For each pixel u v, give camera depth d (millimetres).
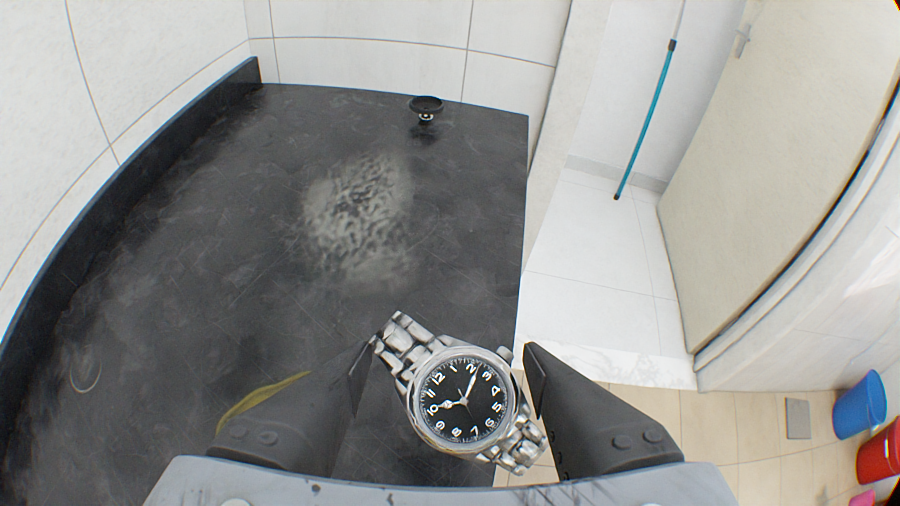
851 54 354
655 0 1084
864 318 569
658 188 1742
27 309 184
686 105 1377
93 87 238
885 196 328
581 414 81
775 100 749
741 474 799
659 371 1096
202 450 194
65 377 196
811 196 603
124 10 235
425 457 213
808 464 734
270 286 290
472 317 286
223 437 66
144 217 329
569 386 96
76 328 230
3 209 153
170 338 246
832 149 506
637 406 1018
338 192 368
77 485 138
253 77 512
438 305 291
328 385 99
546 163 544
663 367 1106
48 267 214
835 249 517
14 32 106
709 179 1179
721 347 961
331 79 524
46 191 209
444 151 425
